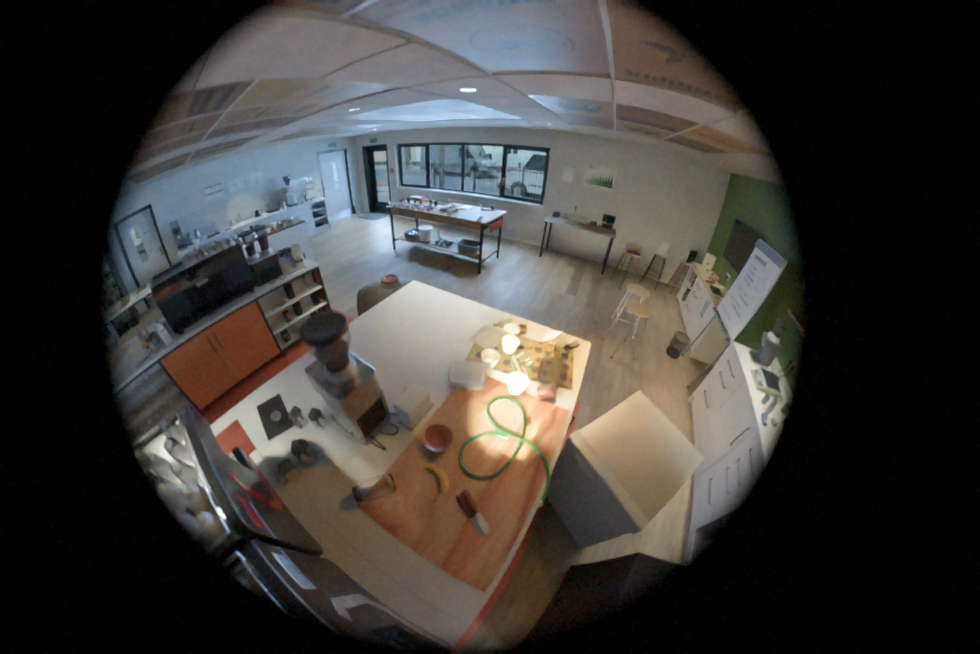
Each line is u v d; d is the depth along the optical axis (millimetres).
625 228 4391
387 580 629
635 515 785
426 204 4830
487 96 1655
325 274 4472
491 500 916
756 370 1253
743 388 1259
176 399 1651
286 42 457
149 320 3129
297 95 1150
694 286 3119
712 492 1064
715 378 1744
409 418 1154
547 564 1168
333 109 1830
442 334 1814
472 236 6067
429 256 5078
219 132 1477
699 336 2480
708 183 3060
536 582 1070
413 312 2028
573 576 976
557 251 5418
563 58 723
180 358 1633
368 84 1210
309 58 635
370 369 1018
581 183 4470
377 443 1134
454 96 1690
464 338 1780
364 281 4243
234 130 1638
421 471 1026
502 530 806
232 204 4689
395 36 584
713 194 3084
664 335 3063
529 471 1017
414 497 925
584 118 2207
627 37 415
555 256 5184
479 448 1123
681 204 3547
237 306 2087
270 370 2552
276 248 4130
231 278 2012
